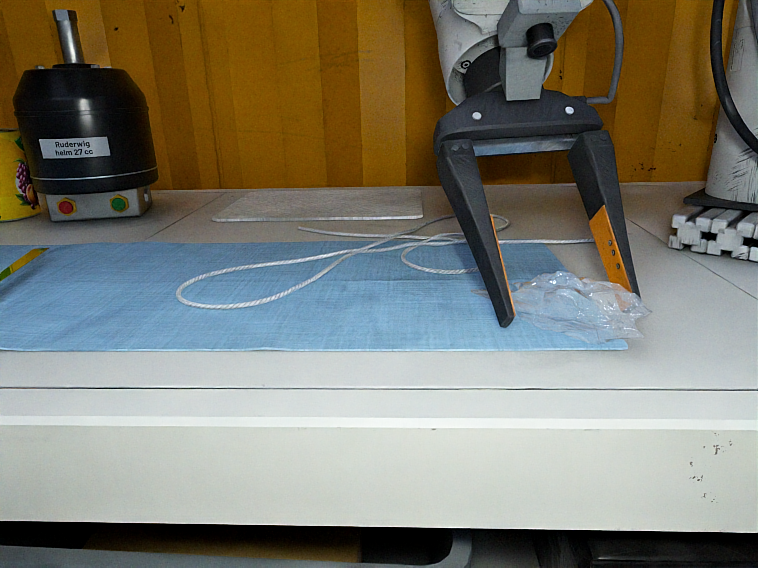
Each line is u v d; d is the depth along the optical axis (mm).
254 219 611
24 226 617
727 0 787
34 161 595
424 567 330
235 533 484
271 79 879
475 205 320
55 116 569
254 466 253
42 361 303
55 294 396
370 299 375
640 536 308
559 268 427
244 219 611
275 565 334
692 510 250
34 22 837
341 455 248
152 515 265
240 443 248
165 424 247
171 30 840
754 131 456
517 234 532
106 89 586
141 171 632
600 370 279
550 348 300
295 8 846
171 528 493
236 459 252
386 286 398
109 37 873
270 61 870
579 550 326
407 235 525
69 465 257
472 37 353
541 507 253
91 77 580
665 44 839
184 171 924
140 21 863
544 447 242
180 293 390
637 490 247
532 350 301
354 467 250
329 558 456
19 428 251
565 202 667
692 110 850
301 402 257
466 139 337
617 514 252
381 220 601
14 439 254
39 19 835
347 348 306
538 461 244
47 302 381
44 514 268
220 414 249
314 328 333
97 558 342
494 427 240
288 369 288
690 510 250
